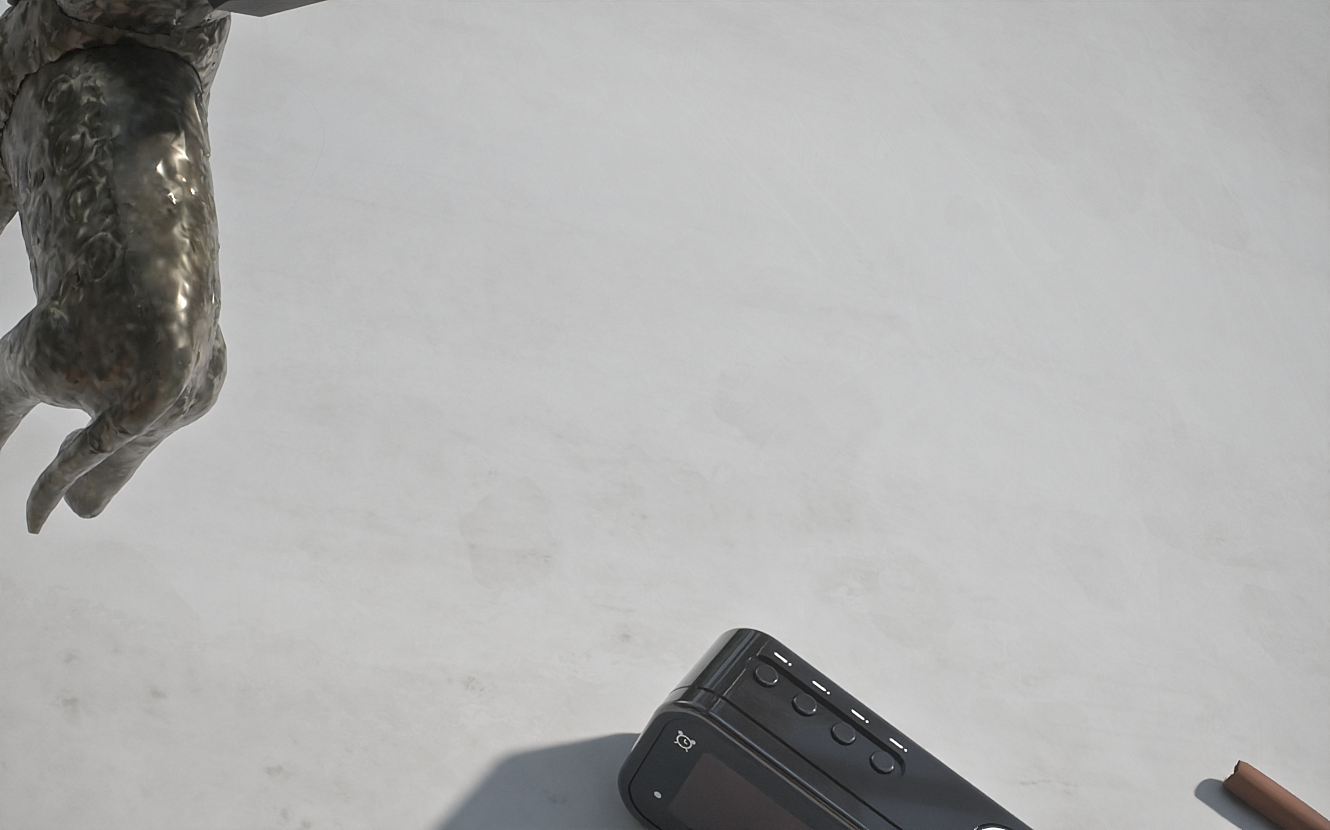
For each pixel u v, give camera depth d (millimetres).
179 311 525
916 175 1067
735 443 936
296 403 878
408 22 1021
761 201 1024
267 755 787
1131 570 964
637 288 969
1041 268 1057
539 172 991
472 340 924
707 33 1079
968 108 1108
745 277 993
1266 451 1033
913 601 917
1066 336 1035
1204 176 1136
